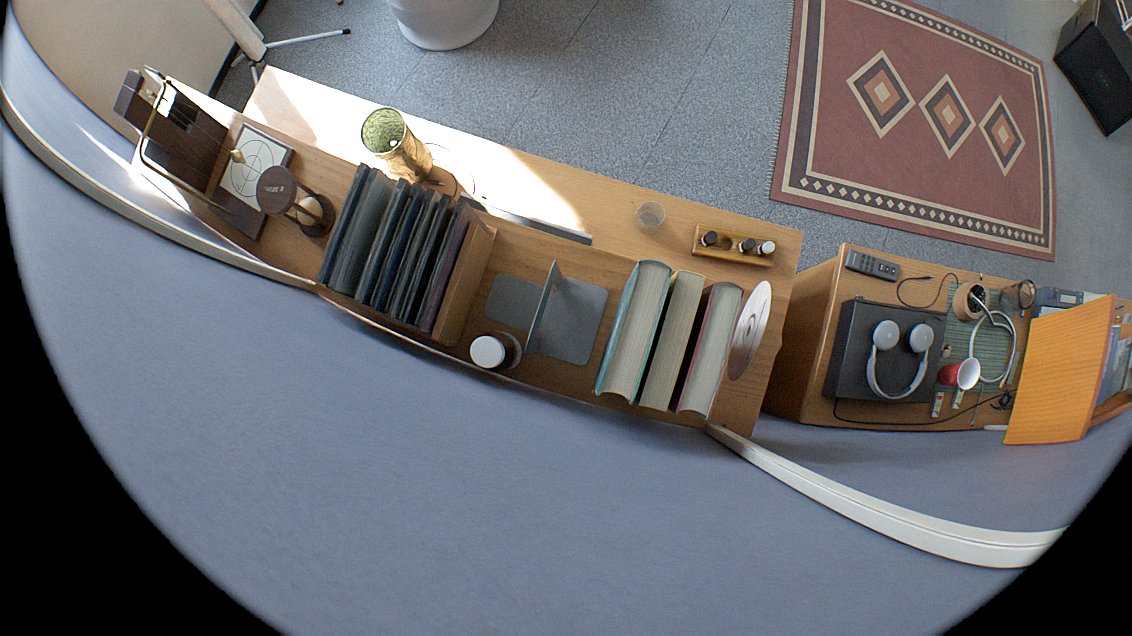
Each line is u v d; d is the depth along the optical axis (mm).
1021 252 1869
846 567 122
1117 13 2133
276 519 69
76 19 992
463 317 583
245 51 1679
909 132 2097
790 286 1060
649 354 454
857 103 2142
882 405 977
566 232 1010
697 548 149
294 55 2142
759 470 351
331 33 2099
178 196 633
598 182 1141
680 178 1990
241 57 1868
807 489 260
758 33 2264
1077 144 2120
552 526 147
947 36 2326
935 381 991
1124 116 1928
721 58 2204
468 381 460
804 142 2060
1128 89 1826
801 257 1878
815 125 2092
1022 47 2356
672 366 416
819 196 1970
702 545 153
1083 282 1786
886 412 968
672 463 330
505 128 2043
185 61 1771
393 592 64
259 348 216
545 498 180
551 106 2087
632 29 2243
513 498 168
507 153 1159
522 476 204
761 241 1072
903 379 926
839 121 2104
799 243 1099
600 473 253
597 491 212
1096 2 1971
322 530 78
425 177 1073
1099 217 1937
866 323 983
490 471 196
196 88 1890
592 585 101
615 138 2044
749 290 633
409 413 247
